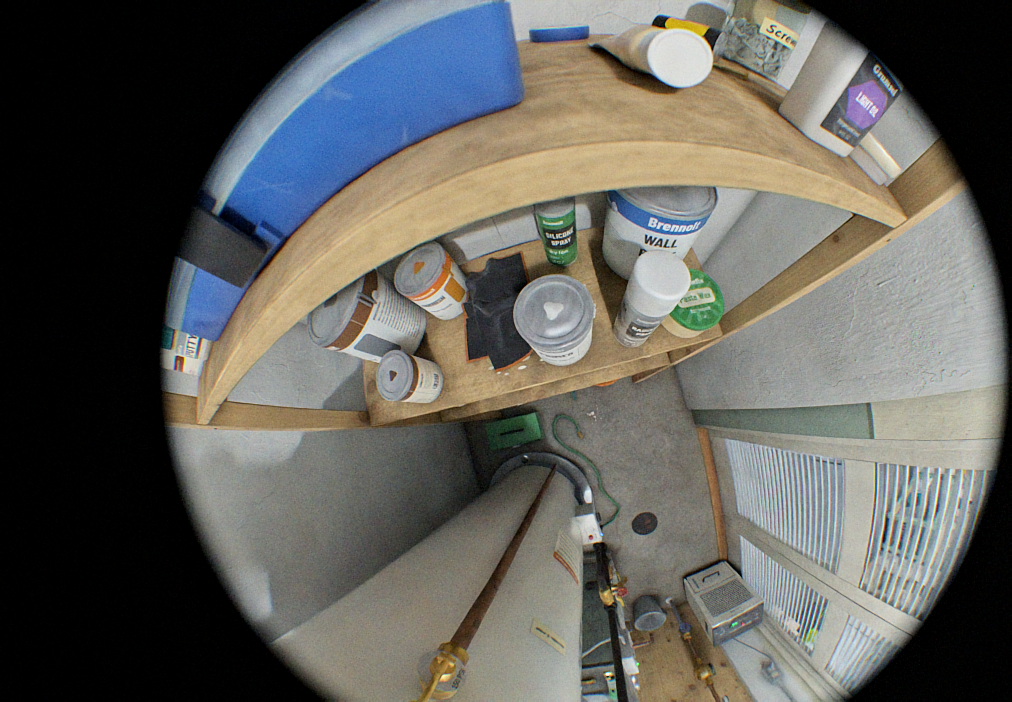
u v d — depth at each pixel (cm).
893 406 22.4
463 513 56.7
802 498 121.2
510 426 123.1
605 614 68.7
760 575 79.8
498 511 58.4
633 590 113.8
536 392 72.9
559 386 73.3
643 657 72.0
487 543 41.3
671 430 132.7
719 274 73.7
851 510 34.4
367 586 18.6
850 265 14.9
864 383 28.7
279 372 29.2
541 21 8.0
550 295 31.0
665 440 131.8
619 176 5.5
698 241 65.2
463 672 8.5
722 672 43.7
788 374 53.2
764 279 53.6
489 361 42.0
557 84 5.2
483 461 129.6
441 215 5.1
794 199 33.3
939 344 10.4
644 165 5.2
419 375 34.1
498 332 42.0
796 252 39.5
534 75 5.6
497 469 123.7
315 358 42.7
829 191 5.6
